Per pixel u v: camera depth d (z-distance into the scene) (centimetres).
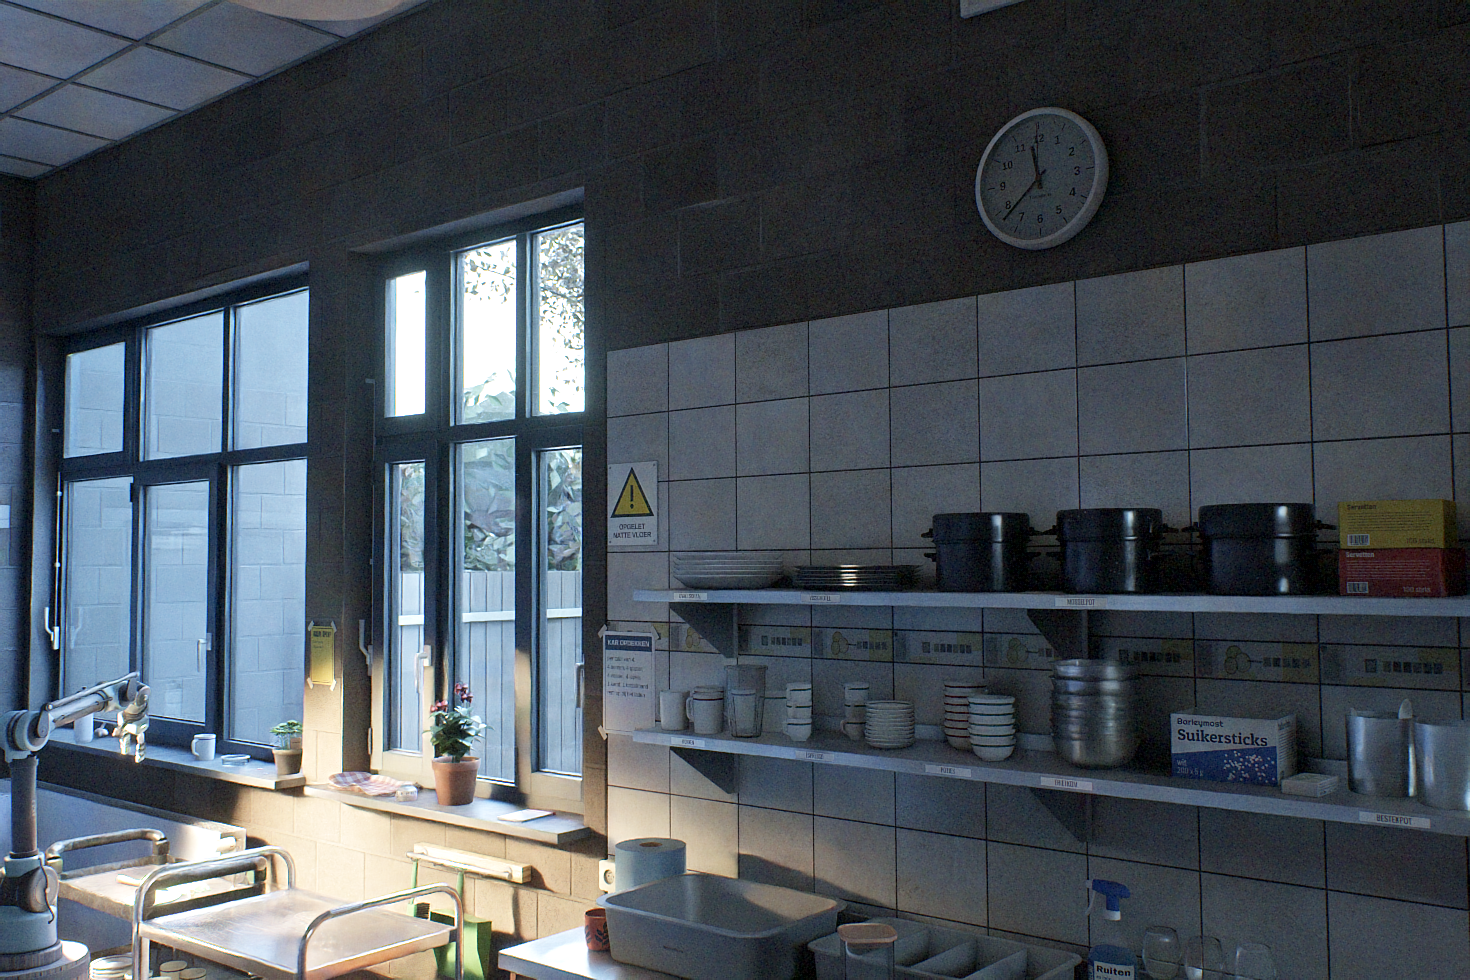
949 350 317.2
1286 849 263.0
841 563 335.0
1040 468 300.7
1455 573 233.7
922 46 325.6
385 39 471.3
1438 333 249.1
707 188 369.4
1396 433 253.1
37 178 654.0
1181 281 281.3
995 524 281.3
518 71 423.8
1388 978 250.2
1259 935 265.7
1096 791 257.4
